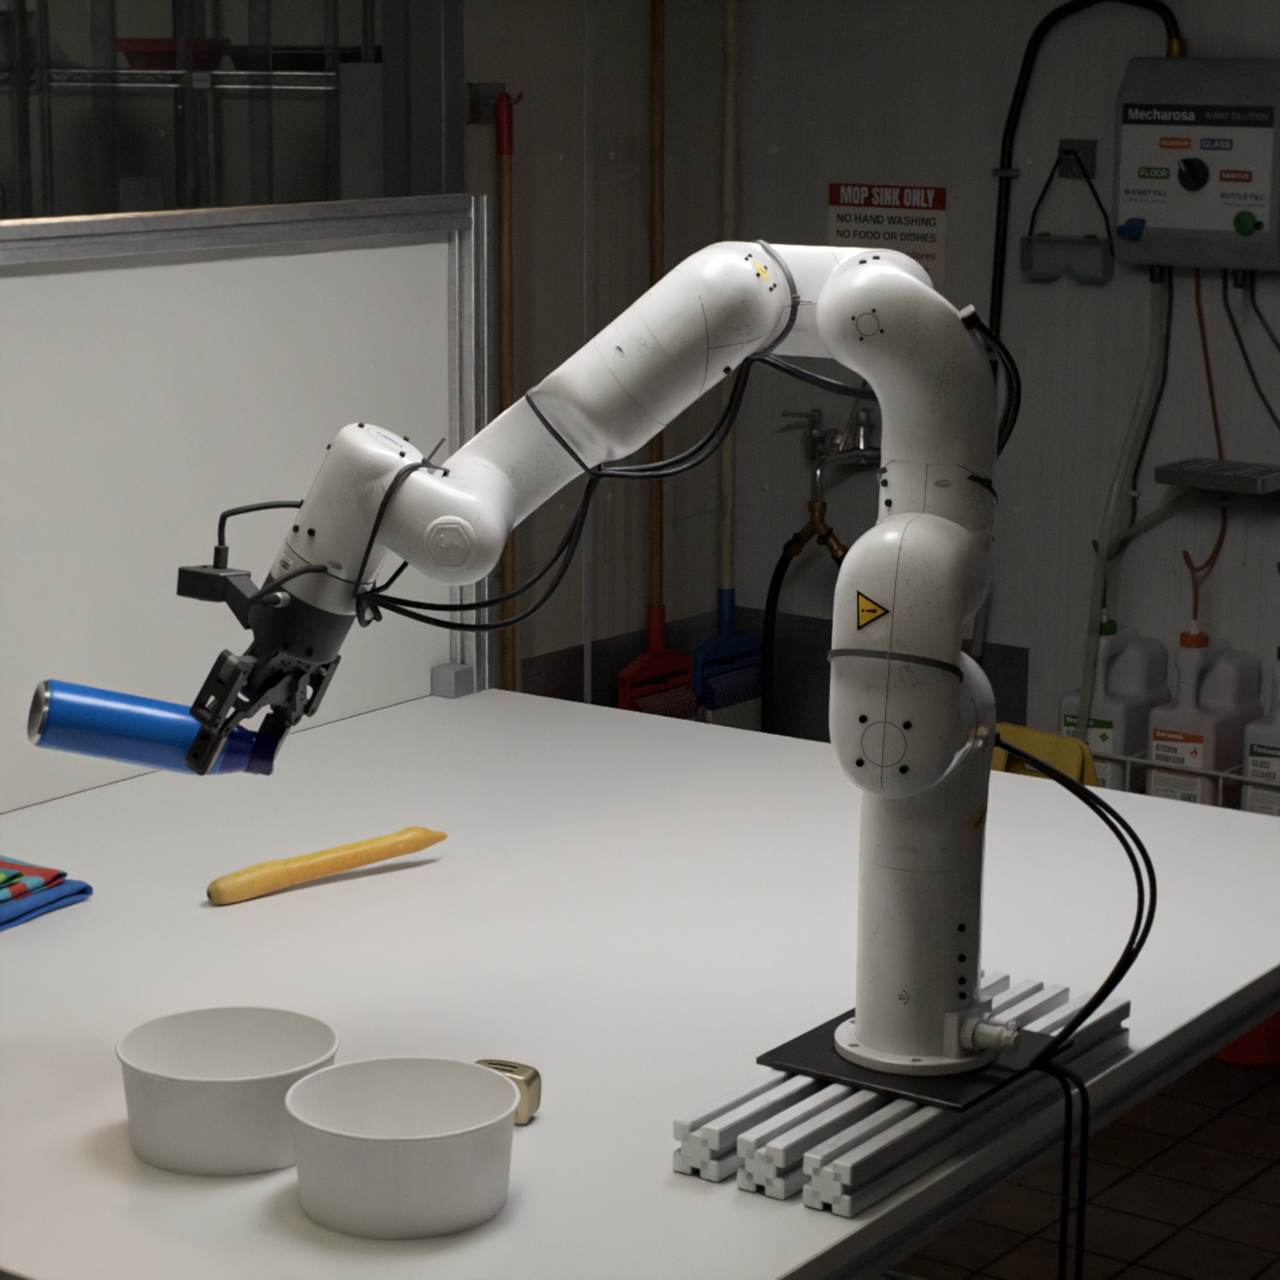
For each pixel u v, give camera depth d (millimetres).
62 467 3076
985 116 5068
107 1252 1951
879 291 2048
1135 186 4778
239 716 2209
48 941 2629
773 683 5532
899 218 5202
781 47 5299
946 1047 2177
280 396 3345
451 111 4717
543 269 4969
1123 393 4991
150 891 2787
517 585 5021
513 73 4839
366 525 2164
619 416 2121
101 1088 2259
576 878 2842
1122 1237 4101
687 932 2670
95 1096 2241
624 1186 2072
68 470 3084
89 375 3092
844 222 5273
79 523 3107
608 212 5094
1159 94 4734
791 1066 2187
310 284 3364
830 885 2823
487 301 3575
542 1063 2322
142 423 3166
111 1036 2378
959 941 2168
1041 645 5167
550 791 3174
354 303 3432
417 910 2732
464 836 2990
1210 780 4789
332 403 3421
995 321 5086
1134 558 5028
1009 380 2131
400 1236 1975
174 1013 2201
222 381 3262
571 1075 2296
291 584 2183
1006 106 5040
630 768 3278
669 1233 1990
